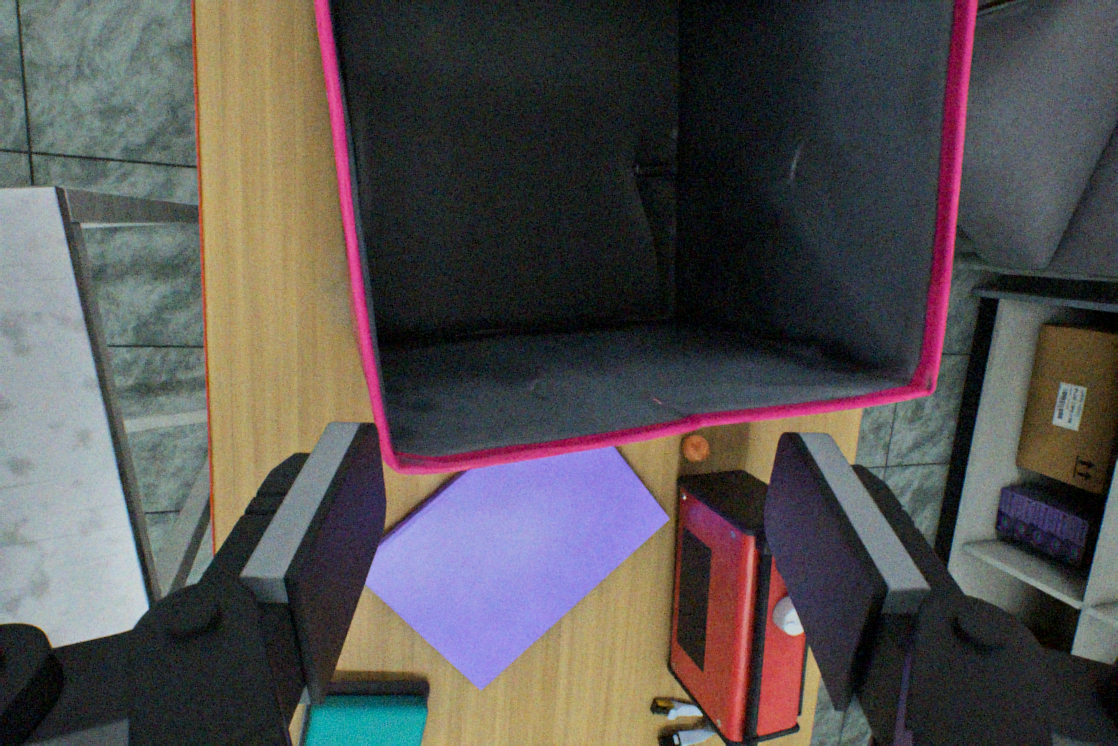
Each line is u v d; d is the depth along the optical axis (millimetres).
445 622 576
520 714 633
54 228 474
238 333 483
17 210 465
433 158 491
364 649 567
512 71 497
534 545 589
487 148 503
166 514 1343
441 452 275
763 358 411
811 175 407
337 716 534
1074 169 1313
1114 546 1647
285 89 460
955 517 2032
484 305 526
